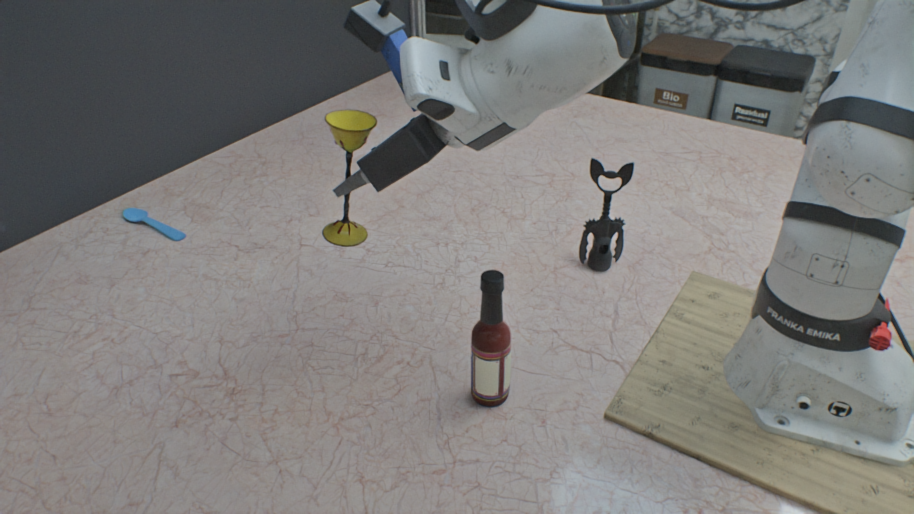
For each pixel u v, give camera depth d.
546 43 0.531
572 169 1.268
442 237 1.072
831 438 0.702
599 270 0.990
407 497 0.670
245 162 1.303
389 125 1.447
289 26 1.406
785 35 2.885
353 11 0.603
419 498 0.669
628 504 0.661
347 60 1.590
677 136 1.391
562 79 0.542
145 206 1.163
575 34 0.519
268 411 0.767
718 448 0.704
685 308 0.901
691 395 0.768
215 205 1.164
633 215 1.125
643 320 0.897
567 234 1.077
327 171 1.268
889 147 0.494
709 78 2.764
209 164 1.298
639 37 3.231
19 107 1.002
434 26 3.091
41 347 0.859
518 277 0.981
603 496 0.669
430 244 1.056
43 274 0.995
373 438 0.733
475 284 0.967
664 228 1.091
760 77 2.644
